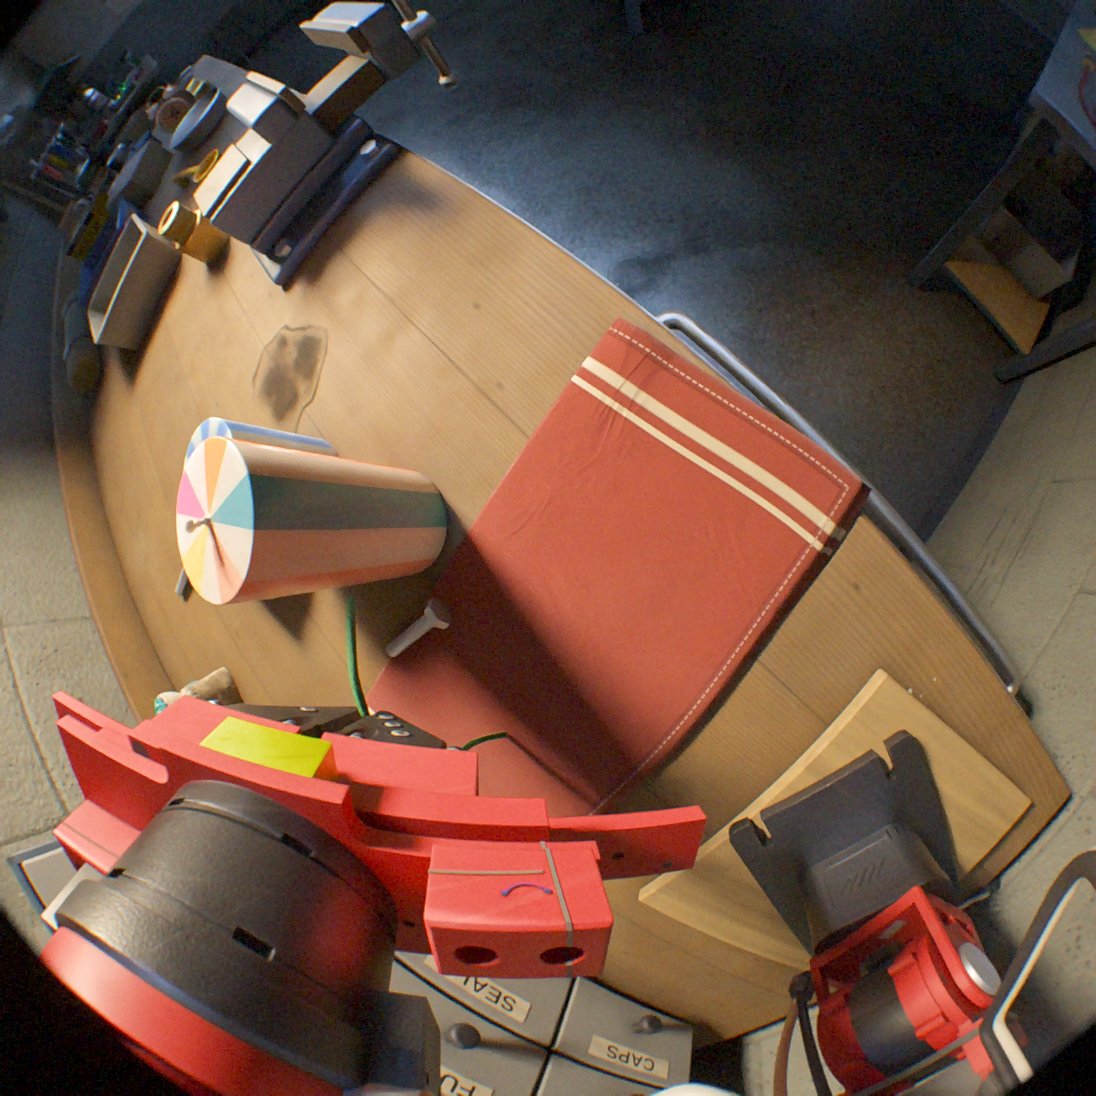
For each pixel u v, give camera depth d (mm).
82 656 253
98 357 396
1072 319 741
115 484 380
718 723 249
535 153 1283
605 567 264
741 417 255
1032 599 472
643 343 262
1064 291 844
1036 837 203
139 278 331
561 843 74
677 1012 227
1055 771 191
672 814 97
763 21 1178
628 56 1258
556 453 273
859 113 1102
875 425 1070
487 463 282
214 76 460
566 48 1307
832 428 1090
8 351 275
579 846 73
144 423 367
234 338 337
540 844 73
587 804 255
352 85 258
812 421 1101
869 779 208
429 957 185
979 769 200
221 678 303
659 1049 173
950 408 1029
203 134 396
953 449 1023
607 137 1244
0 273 252
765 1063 170
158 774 54
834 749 223
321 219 309
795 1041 184
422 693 279
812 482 246
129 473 371
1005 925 147
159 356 369
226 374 336
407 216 308
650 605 258
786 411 342
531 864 63
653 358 262
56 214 472
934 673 226
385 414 297
